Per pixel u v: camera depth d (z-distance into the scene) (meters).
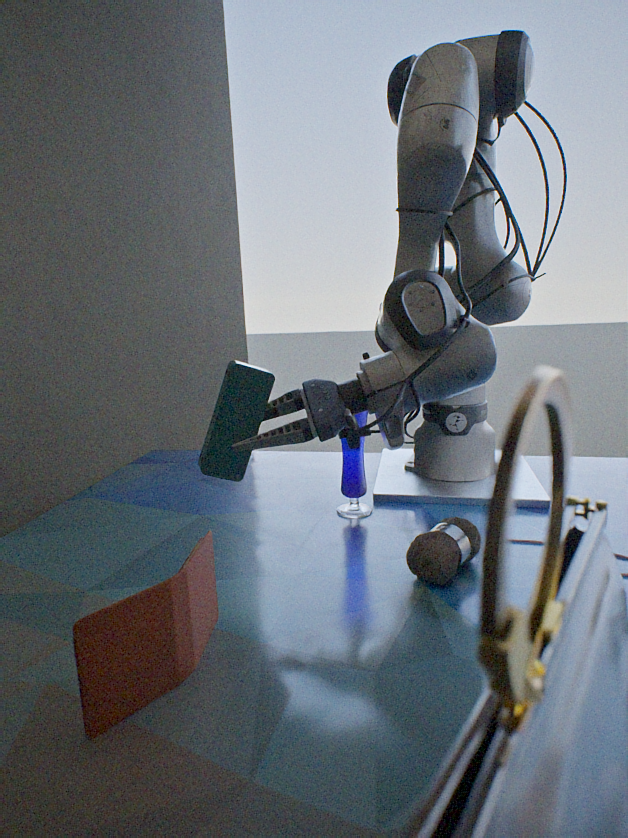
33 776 0.434
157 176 1.711
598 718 0.221
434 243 0.830
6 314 1.116
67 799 0.413
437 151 0.726
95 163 1.404
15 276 1.140
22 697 0.520
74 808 0.405
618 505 0.902
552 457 0.188
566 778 0.179
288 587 0.687
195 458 1.270
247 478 1.111
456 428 0.984
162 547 0.815
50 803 0.410
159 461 1.259
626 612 0.298
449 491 0.950
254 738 0.457
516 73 0.785
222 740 0.457
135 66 1.591
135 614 0.478
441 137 0.721
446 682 0.512
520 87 0.800
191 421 1.958
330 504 0.953
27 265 1.172
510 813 0.150
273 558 0.765
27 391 1.173
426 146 0.727
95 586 0.713
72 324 1.314
